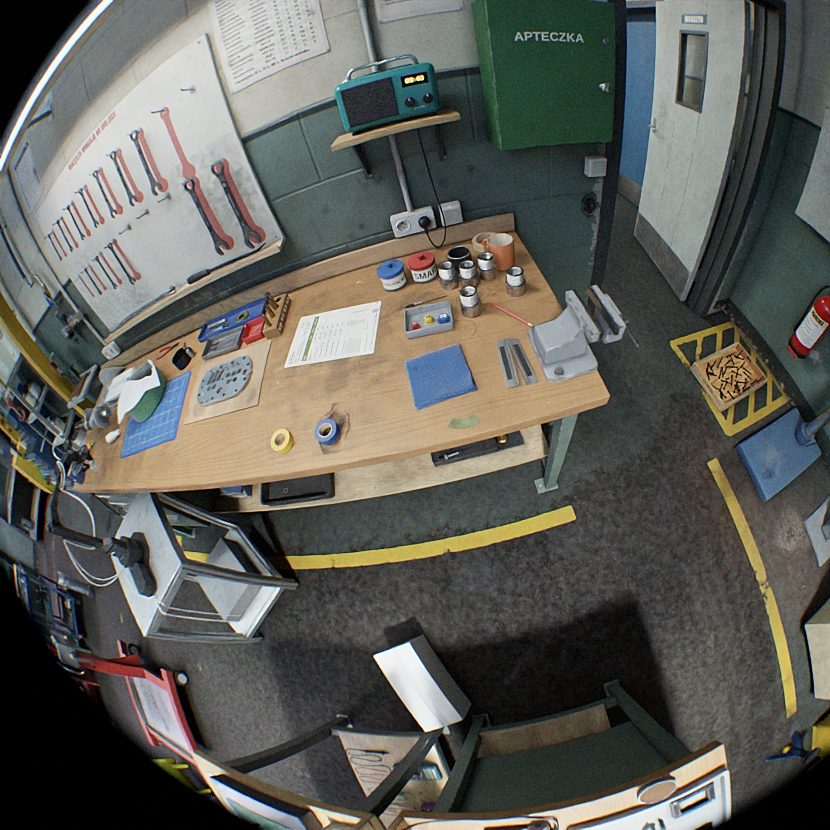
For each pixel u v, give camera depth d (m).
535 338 0.760
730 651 0.718
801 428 1.222
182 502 0.904
